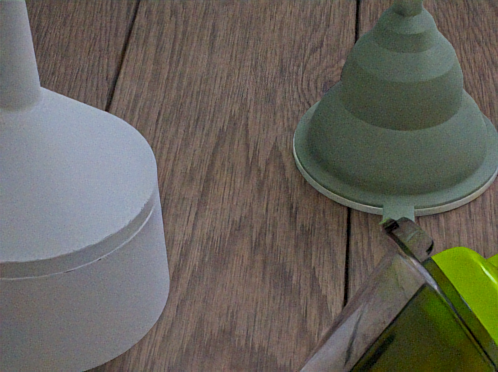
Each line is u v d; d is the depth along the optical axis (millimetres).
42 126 489
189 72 686
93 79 681
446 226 588
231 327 540
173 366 524
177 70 687
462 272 384
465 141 598
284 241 581
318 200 603
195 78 681
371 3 737
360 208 595
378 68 581
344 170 599
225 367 523
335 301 552
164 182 615
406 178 590
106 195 495
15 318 498
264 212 597
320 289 557
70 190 488
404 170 589
